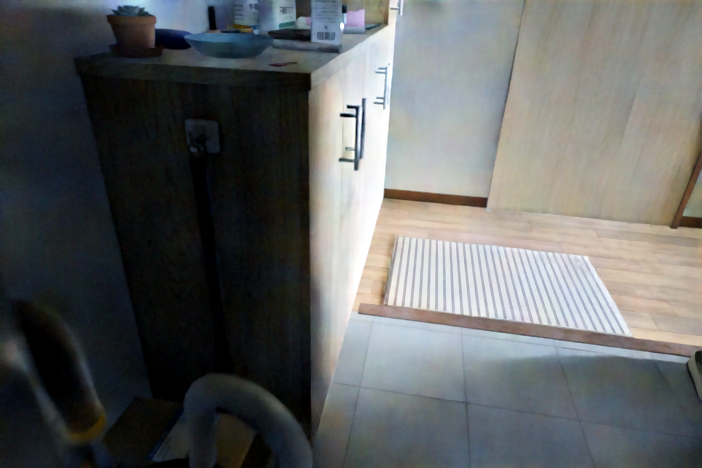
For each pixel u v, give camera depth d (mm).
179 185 821
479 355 1522
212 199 823
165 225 865
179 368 1035
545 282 1917
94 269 862
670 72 2104
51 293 764
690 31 2021
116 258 923
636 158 2295
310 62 786
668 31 2035
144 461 815
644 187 2352
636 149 2277
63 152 757
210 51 779
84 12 770
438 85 2337
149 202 848
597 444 1233
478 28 2192
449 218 2447
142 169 819
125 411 909
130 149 805
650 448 1227
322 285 998
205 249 831
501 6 2135
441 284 1878
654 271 2034
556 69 2176
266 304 910
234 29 1049
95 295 872
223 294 917
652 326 1689
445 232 2302
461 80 2308
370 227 1964
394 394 1362
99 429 305
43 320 245
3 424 131
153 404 926
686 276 2006
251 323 939
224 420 897
